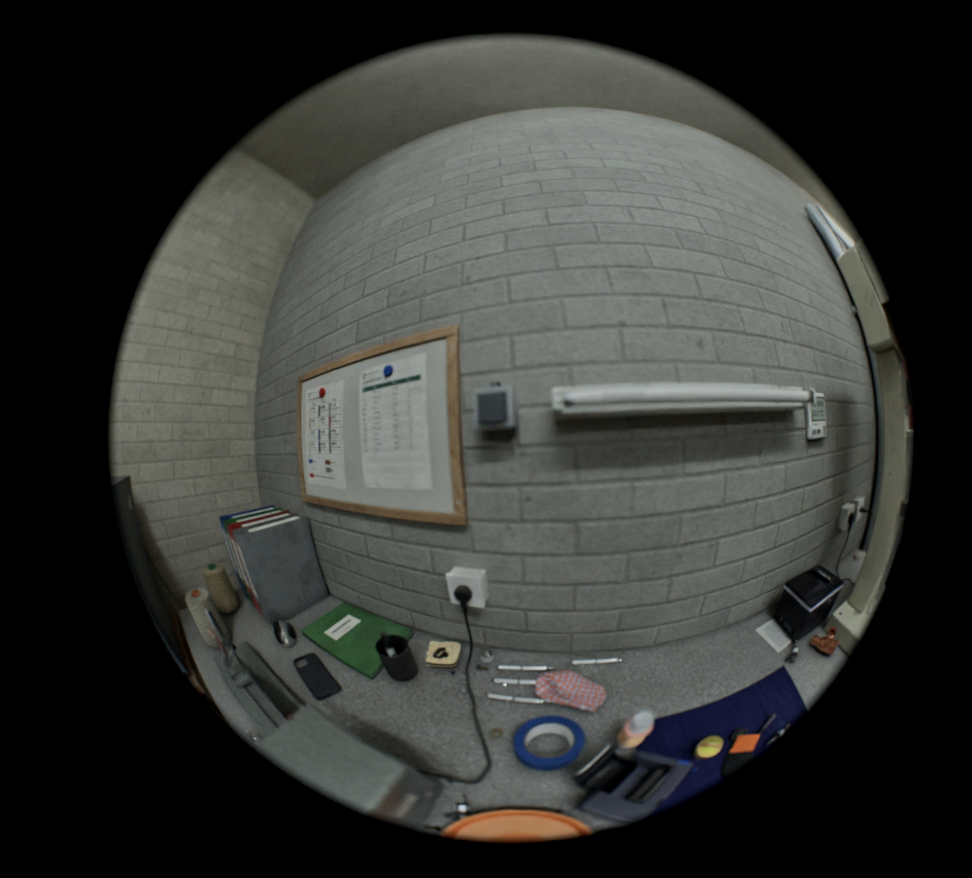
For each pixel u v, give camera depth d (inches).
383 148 22.34
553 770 5.01
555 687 12.88
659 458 16.60
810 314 10.91
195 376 15.31
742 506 14.70
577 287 17.64
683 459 16.14
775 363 13.43
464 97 12.78
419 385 20.18
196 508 14.87
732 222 12.88
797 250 9.62
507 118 18.26
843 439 9.94
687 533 15.98
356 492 22.13
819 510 11.37
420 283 20.78
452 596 18.59
